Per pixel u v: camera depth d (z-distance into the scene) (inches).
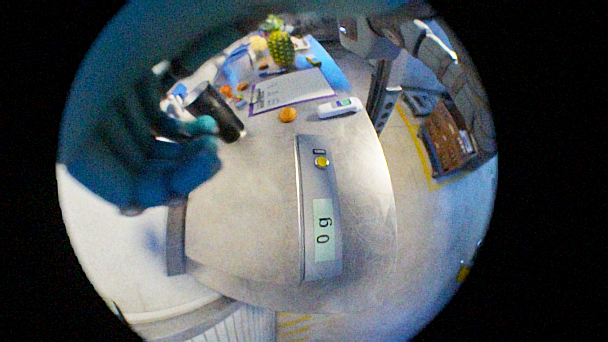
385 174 9.29
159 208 11.42
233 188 10.77
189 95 11.58
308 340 17.17
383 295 4.72
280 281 6.66
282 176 9.80
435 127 23.56
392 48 6.90
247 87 21.68
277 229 8.34
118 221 5.58
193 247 9.63
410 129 38.73
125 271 3.61
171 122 2.47
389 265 6.01
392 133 41.85
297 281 6.38
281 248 7.70
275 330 23.38
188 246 9.83
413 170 33.33
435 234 19.26
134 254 5.95
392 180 35.99
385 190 8.81
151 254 8.13
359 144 11.21
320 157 10.27
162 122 2.31
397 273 21.37
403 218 29.30
